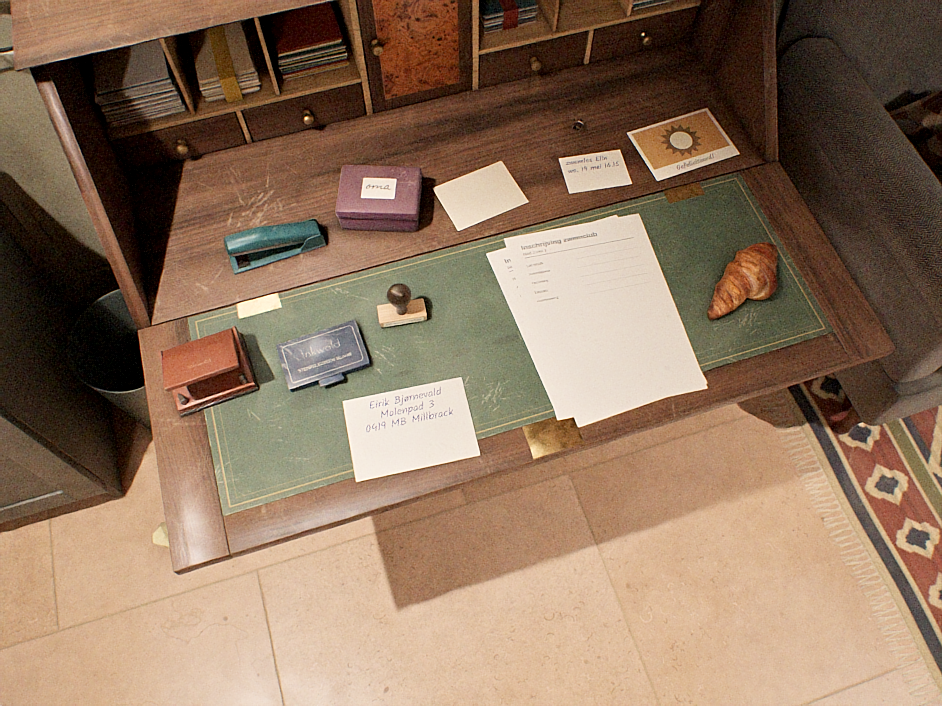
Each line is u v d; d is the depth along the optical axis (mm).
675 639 1631
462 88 1289
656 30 1311
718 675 1599
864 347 1086
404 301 1043
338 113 1252
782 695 1581
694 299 1120
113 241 1043
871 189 1384
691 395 1053
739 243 1164
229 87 1158
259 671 1601
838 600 1666
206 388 1035
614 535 1729
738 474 1793
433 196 1202
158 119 1167
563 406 1044
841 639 1630
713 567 1698
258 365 1071
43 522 1739
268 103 1190
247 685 1589
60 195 1537
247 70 1152
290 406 1044
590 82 1310
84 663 1606
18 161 1435
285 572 1692
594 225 1177
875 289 1486
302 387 1051
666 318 1105
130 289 1073
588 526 1738
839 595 1671
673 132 1259
